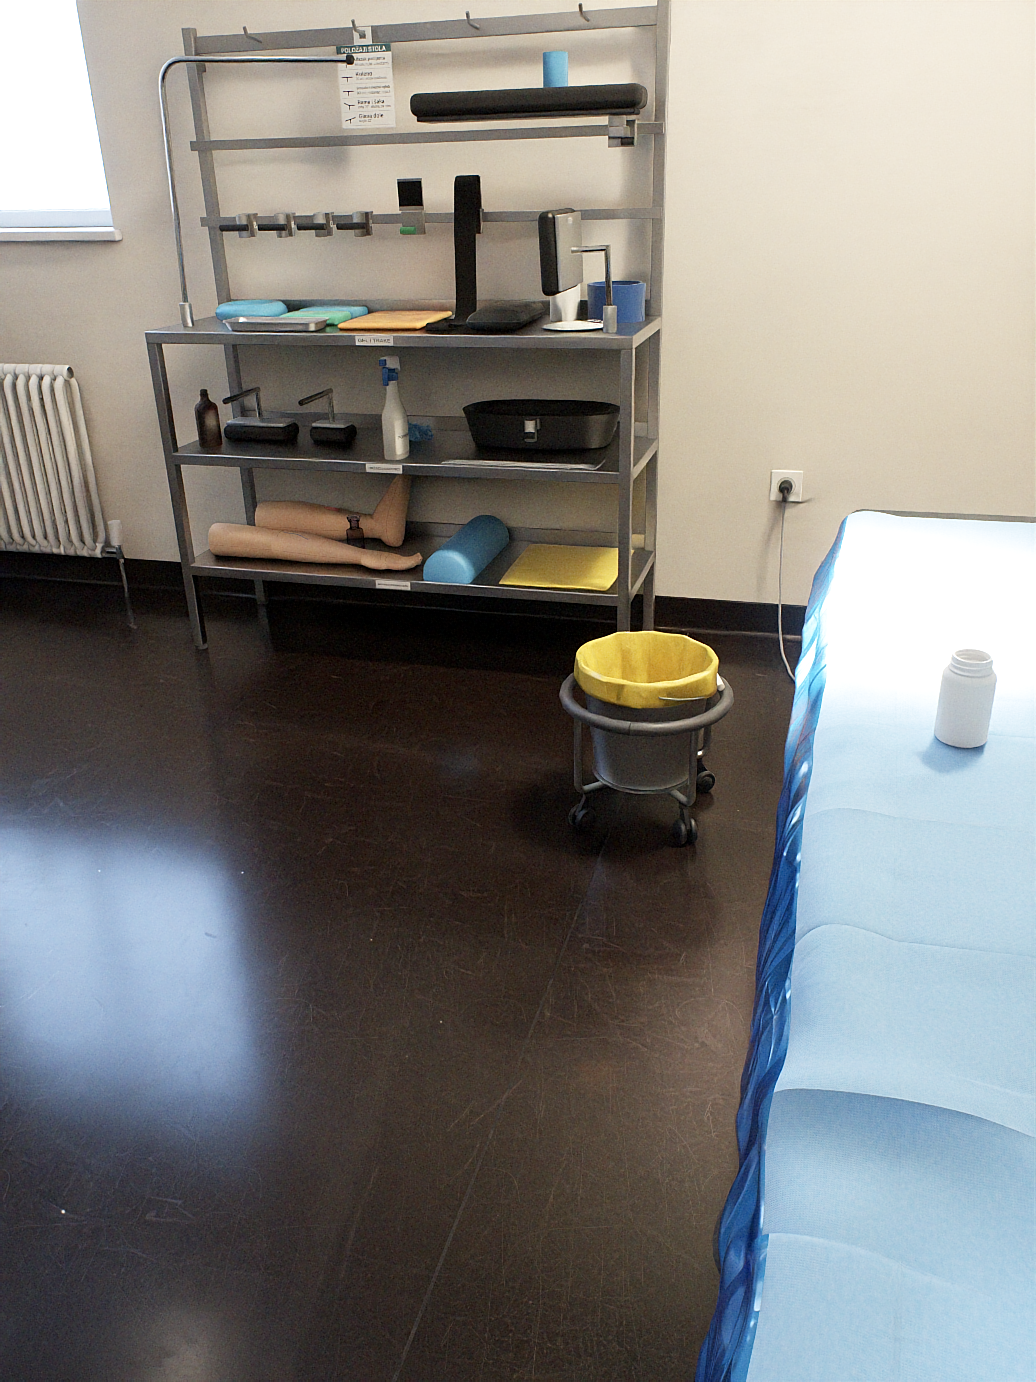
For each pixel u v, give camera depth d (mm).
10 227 3655
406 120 3013
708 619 3333
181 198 3273
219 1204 1527
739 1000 1867
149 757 2720
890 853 916
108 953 2031
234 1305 1391
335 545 3185
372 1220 1496
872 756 1061
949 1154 658
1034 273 2750
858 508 3088
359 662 3218
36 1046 1818
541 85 2888
